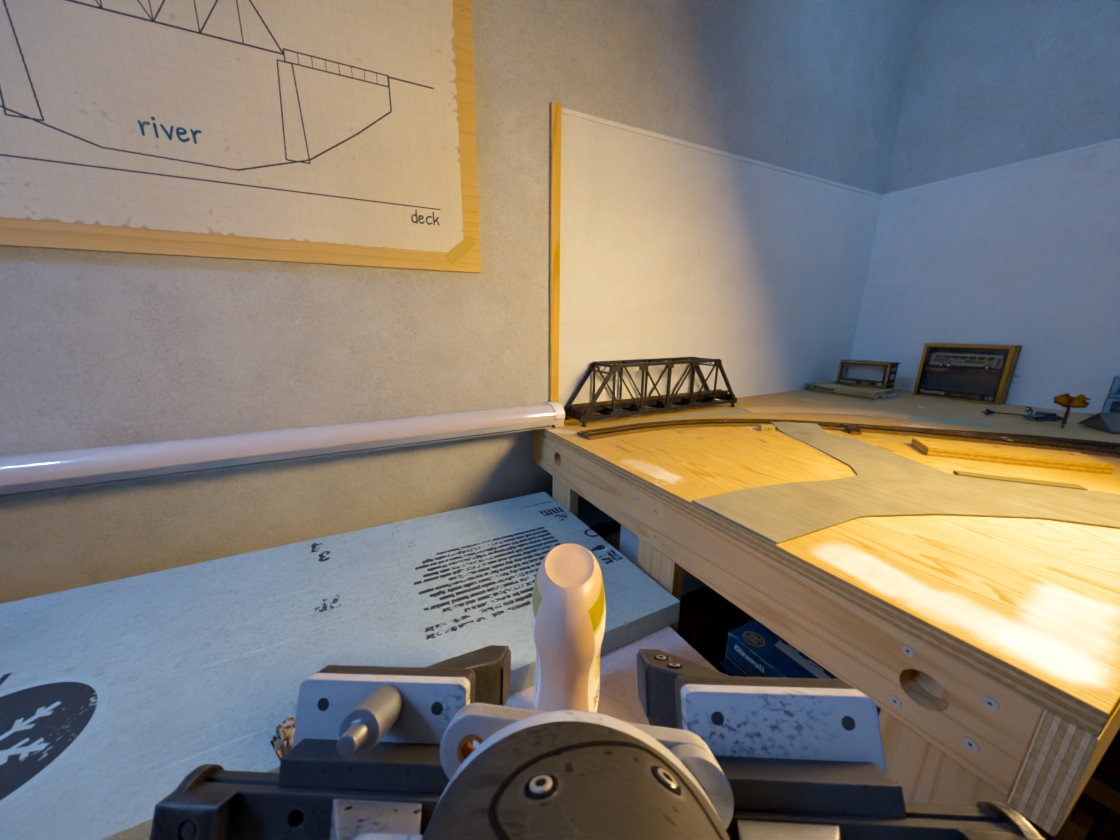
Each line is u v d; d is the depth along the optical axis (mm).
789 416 880
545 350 811
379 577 538
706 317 986
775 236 1032
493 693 142
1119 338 859
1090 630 264
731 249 973
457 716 81
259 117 535
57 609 478
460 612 472
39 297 486
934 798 295
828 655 335
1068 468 554
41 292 486
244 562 572
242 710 353
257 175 547
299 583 526
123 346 530
